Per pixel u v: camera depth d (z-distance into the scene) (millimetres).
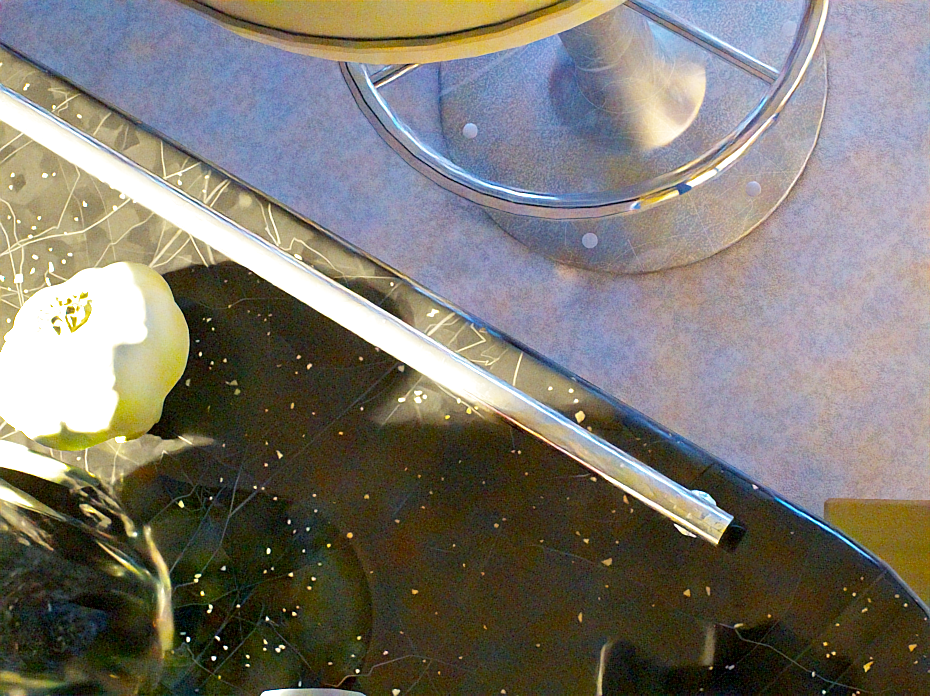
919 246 1438
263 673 465
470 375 439
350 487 468
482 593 457
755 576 445
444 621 458
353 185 1537
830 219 1455
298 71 1560
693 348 1463
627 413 458
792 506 447
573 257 1486
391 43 782
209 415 477
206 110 1572
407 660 459
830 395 1436
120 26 1599
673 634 447
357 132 1542
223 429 476
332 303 448
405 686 458
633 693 447
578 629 451
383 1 769
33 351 452
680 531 448
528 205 1216
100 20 1604
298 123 1554
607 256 1480
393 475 466
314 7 777
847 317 1442
